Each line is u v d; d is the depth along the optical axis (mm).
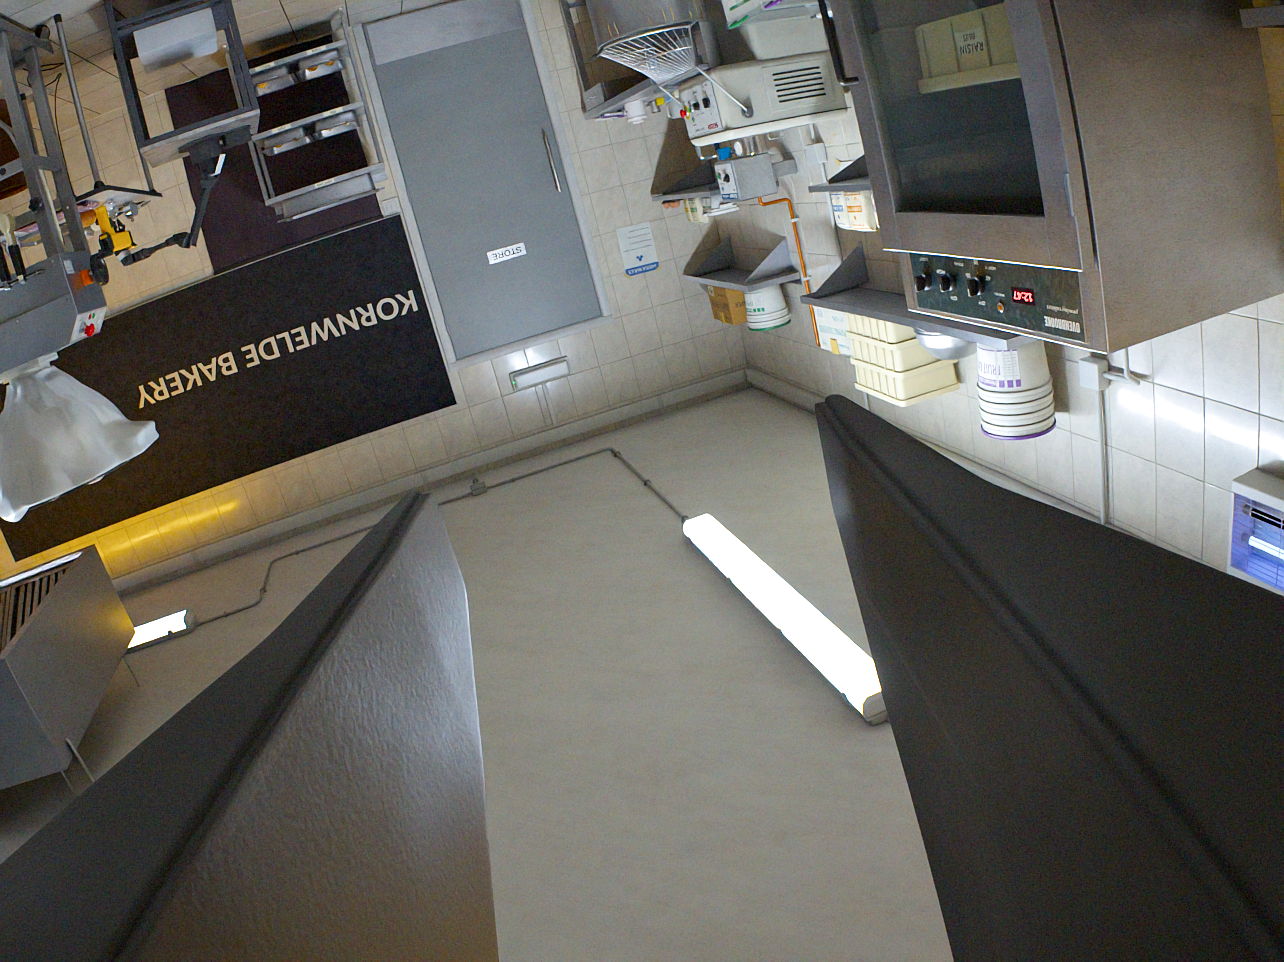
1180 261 1515
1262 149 1502
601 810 2252
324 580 70
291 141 4261
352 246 4671
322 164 4495
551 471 4982
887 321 3095
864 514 69
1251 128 1478
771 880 1875
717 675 2714
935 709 59
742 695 2582
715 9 3226
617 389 5359
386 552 73
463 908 70
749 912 1802
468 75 4565
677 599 3237
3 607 3275
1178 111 1415
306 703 55
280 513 5027
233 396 4732
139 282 4406
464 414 5156
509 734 2684
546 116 4752
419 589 77
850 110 3309
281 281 4619
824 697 2466
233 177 4380
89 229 3178
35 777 2559
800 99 3150
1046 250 1535
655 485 4373
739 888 1877
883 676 76
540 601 3498
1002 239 1655
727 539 3398
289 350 4747
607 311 5183
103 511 4693
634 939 1807
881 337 3202
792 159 3928
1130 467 2463
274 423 4844
